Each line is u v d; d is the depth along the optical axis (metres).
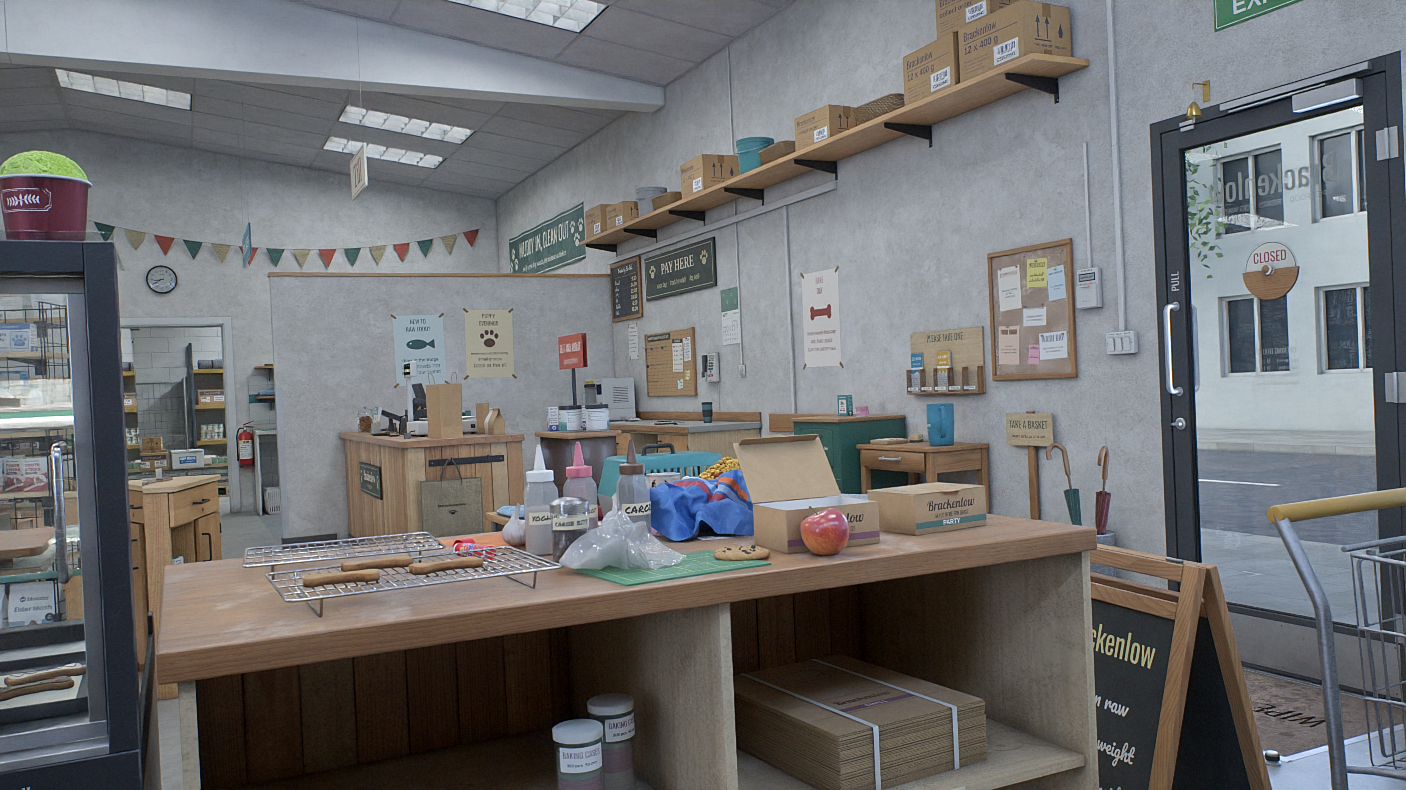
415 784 1.852
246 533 9.940
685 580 1.498
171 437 16.068
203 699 1.862
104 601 1.181
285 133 10.850
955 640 2.145
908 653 2.287
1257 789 2.143
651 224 8.598
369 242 12.538
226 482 14.149
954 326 5.544
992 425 5.320
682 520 1.924
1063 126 4.810
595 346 9.805
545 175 11.419
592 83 8.347
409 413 7.215
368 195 12.538
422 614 1.345
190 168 11.726
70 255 1.170
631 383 9.261
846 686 1.956
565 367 5.223
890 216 5.992
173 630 1.318
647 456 4.413
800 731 1.778
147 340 15.940
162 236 11.558
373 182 12.563
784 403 7.137
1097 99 4.628
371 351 8.946
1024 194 5.048
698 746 1.615
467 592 1.482
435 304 9.179
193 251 11.691
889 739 1.735
